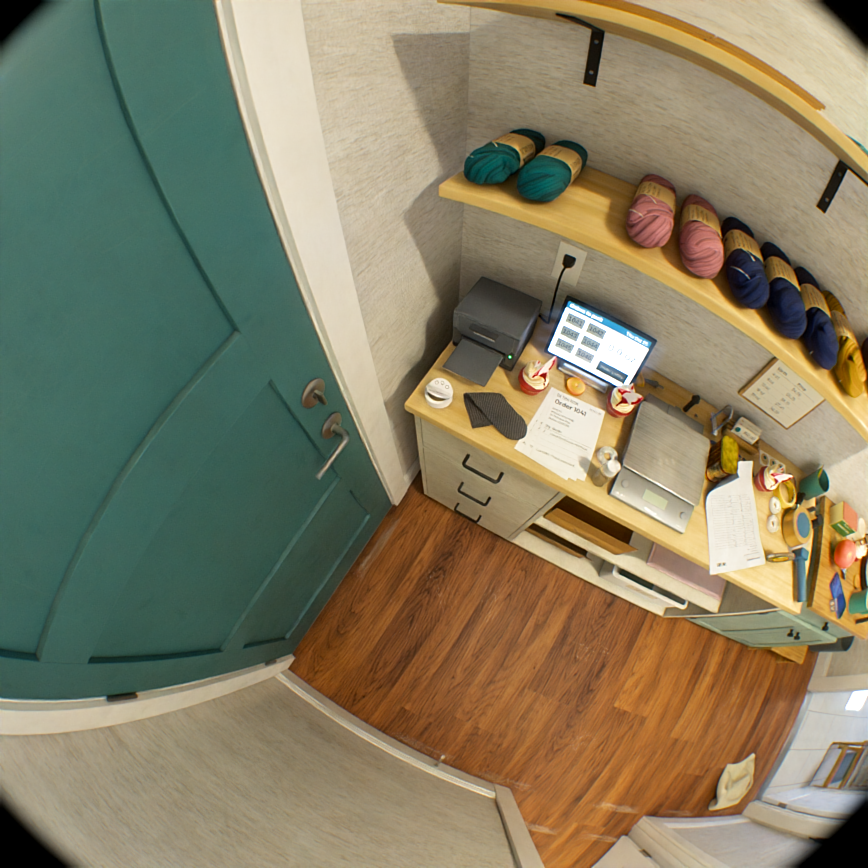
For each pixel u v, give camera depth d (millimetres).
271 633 1050
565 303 794
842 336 312
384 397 991
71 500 281
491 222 824
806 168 256
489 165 445
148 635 474
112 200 200
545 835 825
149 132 180
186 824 225
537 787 991
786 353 350
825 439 604
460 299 1130
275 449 670
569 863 683
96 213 191
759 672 1083
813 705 808
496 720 1183
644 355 757
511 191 489
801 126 191
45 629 234
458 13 349
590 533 1004
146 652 475
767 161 313
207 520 557
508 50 418
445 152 618
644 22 147
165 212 263
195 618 612
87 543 304
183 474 447
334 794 605
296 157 335
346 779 712
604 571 1326
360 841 431
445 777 968
